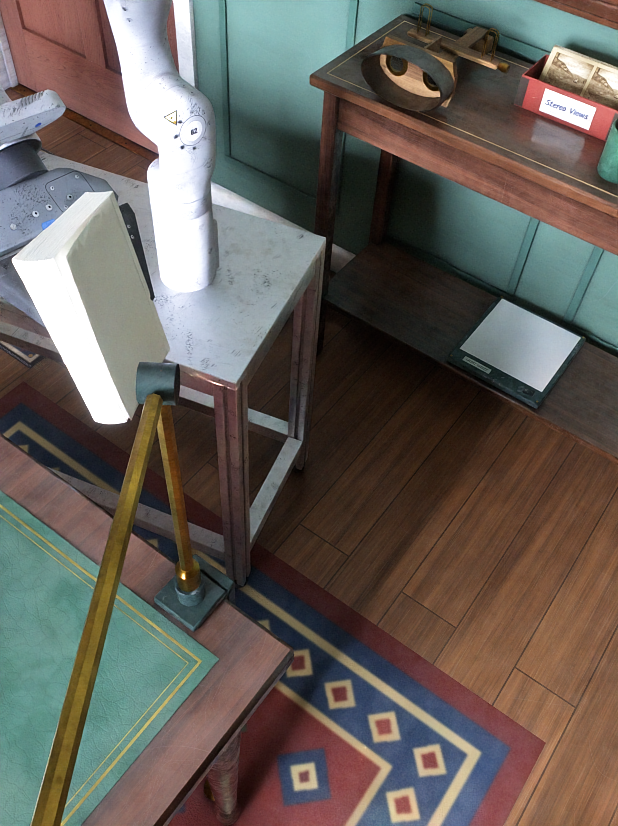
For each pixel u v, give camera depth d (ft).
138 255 2.506
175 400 1.912
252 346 3.945
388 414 6.667
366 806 4.765
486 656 5.401
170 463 2.163
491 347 6.123
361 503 6.107
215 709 2.649
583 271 6.083
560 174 4.440
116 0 2.978
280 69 6.615
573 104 4.645
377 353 7.095
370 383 6.871
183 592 2.760
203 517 5.947
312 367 5.319
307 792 4.795
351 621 5.498
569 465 6.439
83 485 5.527
